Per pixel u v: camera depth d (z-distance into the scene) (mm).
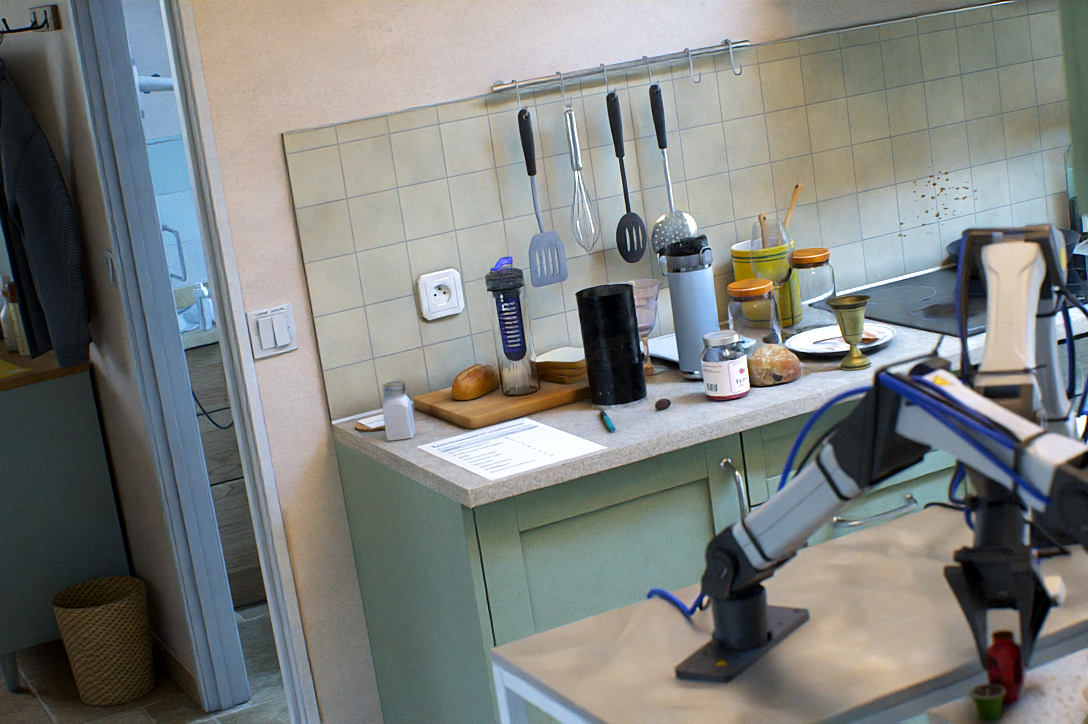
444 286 3619
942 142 4084
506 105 3625
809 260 3657
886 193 4037
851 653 2119
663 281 3827
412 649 3437
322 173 3483
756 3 3847
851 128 3976
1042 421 2038
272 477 3520
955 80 4078
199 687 4695
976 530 1990
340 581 3617
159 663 5060
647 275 3809
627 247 3701
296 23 3432
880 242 4047
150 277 4483
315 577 3594
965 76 4089
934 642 2114
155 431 4539
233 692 4714
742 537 2094
